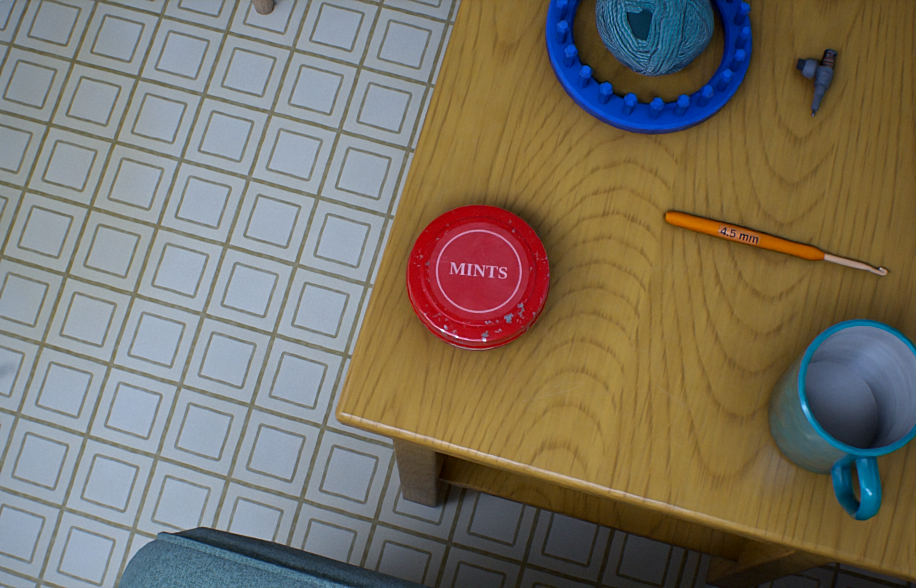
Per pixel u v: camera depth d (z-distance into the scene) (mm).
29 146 1542
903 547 884
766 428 903
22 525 1437
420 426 902
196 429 1465
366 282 1506
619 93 960
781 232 936
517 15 974
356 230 1520
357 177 1535
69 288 1502
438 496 1427
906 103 961
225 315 1496
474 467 1301
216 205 1526
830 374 905
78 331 1490
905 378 844
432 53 1573
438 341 916
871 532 886
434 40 1577
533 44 969
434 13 1585
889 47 971
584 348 915
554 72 961
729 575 1313
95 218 1522
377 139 1547
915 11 979
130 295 1500
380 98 1559
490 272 885
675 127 943
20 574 1424
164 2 1587
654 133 950
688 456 898
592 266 929
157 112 1553
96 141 1544
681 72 964
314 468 1456
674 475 895
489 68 964
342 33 1578
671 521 1289
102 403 1471
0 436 1461
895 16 977
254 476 1453
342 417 904
